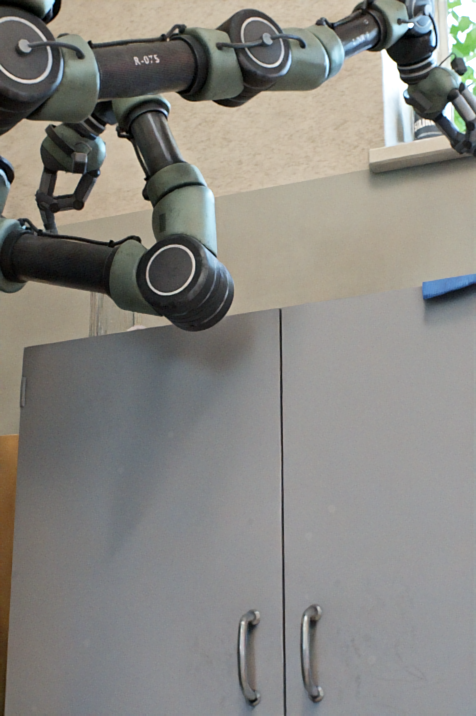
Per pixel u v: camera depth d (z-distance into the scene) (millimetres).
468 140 2230
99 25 2849
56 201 2128
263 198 2589
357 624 1860
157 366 2086
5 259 2028
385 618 1849
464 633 1807
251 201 2596
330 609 1879
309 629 1880
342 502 1919
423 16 2160
